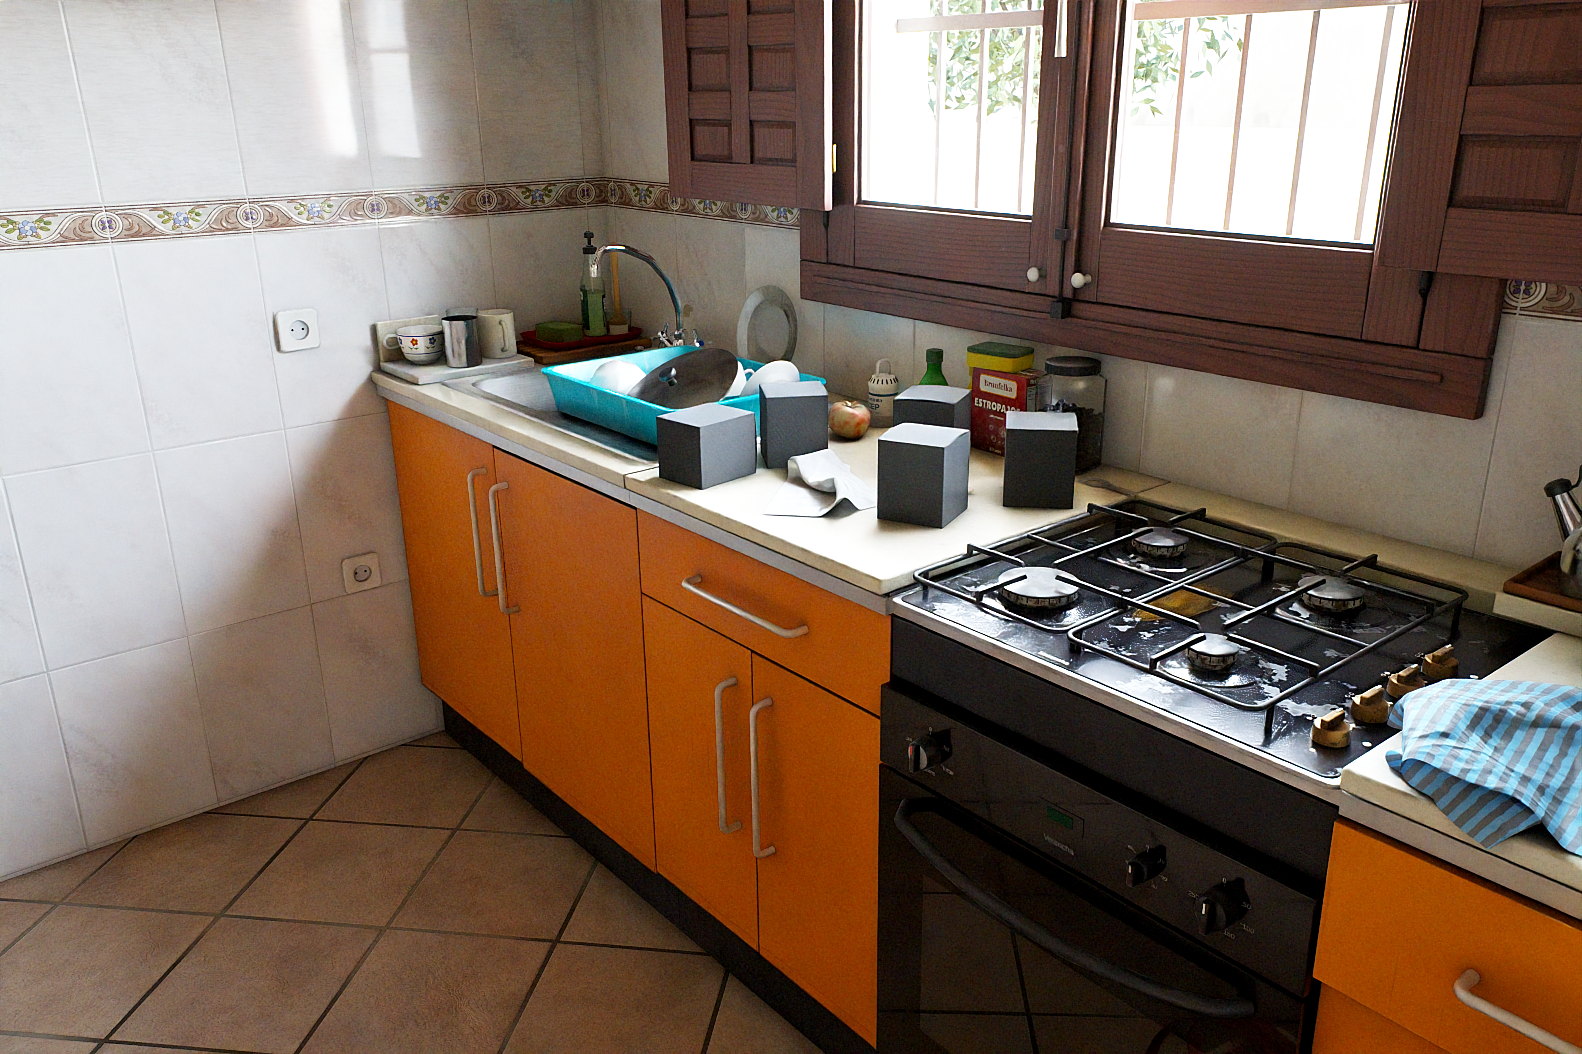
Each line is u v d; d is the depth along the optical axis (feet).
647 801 7.407
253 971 7.504
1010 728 4.914
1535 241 4.676
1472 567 5.263
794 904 6.414
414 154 8.903
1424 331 5.238
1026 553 5.713
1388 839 3.745
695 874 7.151
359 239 8.807
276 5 8.118
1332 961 3.954
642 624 6.990
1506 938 3.511
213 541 8.695
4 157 7.418
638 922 7.861
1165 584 5.348
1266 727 4.178
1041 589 5.082
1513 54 4.622
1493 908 3.519
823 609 5.672
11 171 7.455
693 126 8.371
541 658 8.098
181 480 8.464
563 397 7.757
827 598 5.631
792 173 7.776
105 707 8.529
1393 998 3.821
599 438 7.292
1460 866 3.595
